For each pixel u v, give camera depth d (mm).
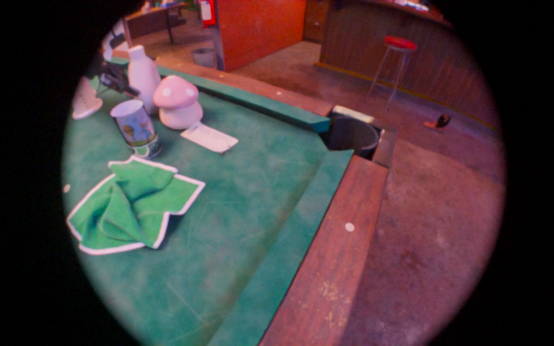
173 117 495
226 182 420
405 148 1786
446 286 960
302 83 2596
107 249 297
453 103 2247
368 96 2278
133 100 408
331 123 602
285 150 503
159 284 276
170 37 3666
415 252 1104
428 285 970
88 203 352
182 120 506
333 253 290
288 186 424
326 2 3474
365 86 2700
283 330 220
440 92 2259
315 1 3551
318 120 537
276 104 582
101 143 481
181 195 387
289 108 570
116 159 445
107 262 285
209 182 417
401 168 1594
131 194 363
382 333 818
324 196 363
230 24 2339
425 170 1600
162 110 495
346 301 245
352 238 308
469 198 1414
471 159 1766
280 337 214
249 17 2562
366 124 536
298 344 210
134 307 247
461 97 2150
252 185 419
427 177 1543
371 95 2510
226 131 542
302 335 217
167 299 263
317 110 570
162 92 457
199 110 541
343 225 323
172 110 486
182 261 304
